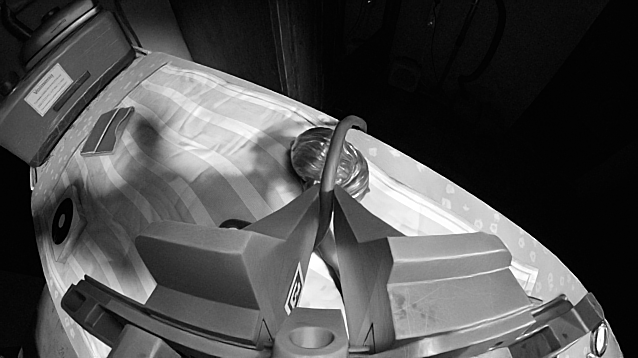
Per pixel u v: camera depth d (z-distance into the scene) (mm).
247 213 163
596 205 894
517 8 649
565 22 498
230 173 178
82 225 141
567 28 510
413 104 1413
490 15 794
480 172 1182
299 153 125
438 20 1034
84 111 261
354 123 133
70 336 89
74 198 148
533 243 147
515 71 942
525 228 1005
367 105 1390
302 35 511
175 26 601
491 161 1223
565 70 1585
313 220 92
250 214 163
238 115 206
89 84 240
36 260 609
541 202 1081
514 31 763
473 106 1168
